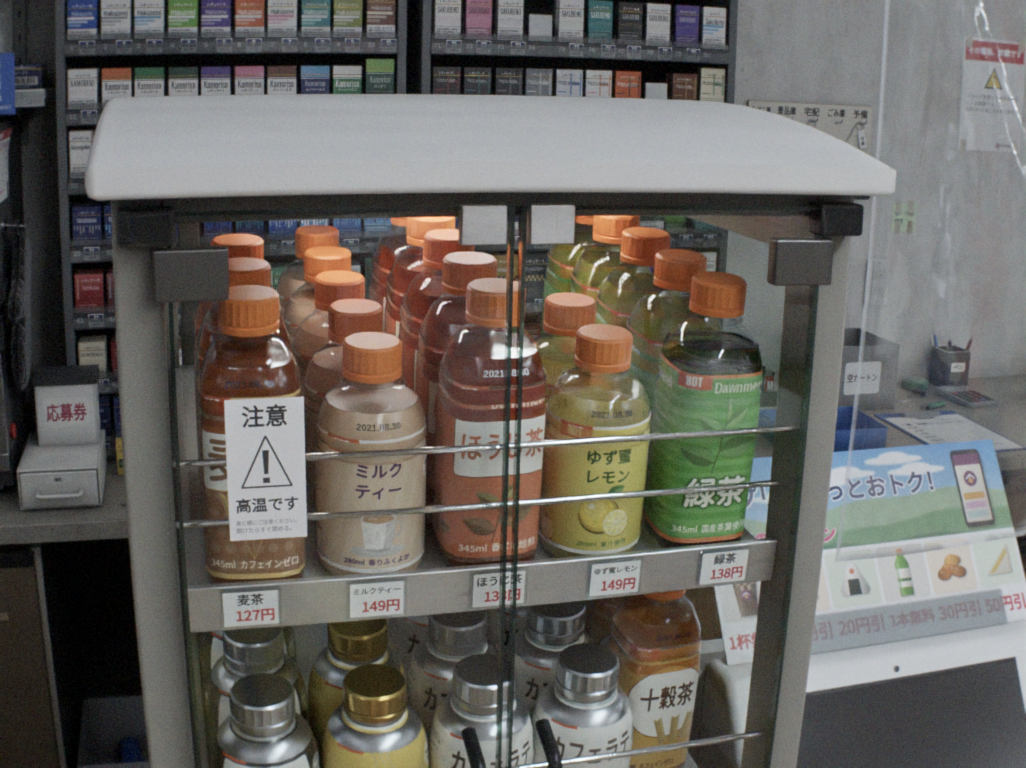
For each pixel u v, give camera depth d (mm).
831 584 991
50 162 2552
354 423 665
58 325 2640
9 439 2199
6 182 2247
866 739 932
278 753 702
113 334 2611
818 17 2929
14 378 2188
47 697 2213
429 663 801
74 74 2249
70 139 2277
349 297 784
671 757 846
